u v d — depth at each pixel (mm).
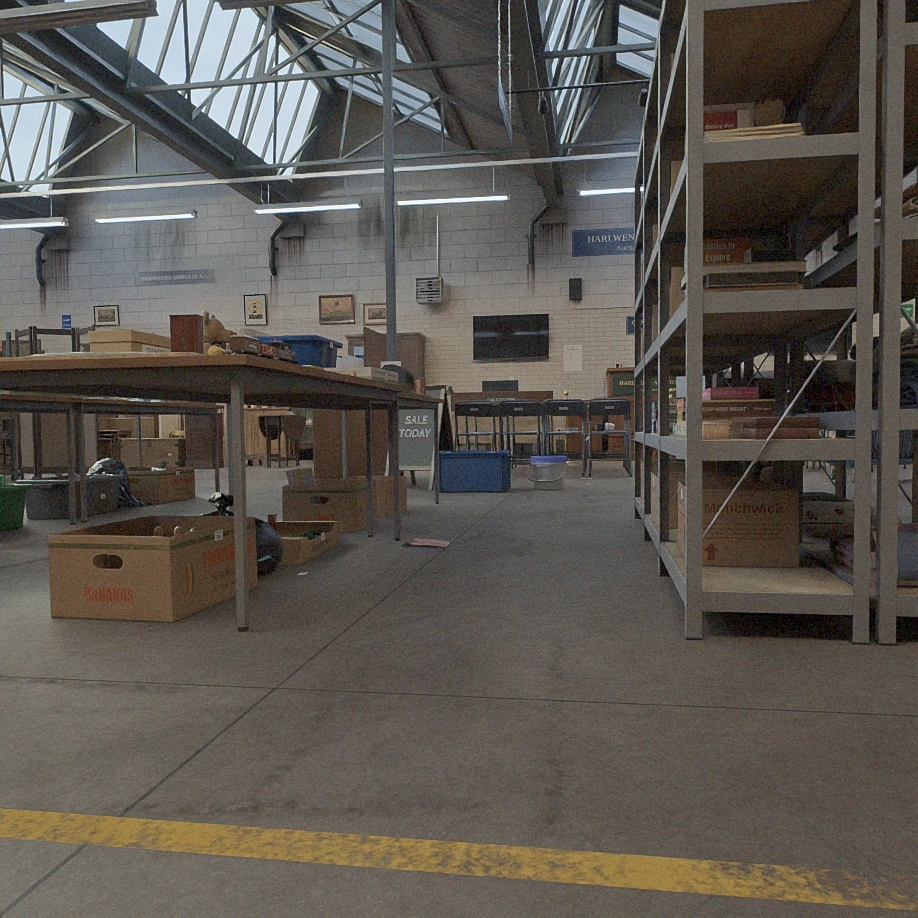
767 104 2454
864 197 1916
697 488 2013
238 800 1182
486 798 1179
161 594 2275
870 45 1898
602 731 1431
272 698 1628
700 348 1995
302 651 1969
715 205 2491
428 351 13767
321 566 3177
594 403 8583
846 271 2500
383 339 7886
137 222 14513
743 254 2611
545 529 4228
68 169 14476
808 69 2373
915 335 2040
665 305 2869
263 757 1336
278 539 3048
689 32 1962
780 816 1114
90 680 1759
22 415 8602
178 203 14368
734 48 2234
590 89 12610
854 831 1071
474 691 1656
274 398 3937
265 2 5805
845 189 3182
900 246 1909
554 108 10294
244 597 2160
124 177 11632
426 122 13042
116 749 1377
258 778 1256
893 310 1918
